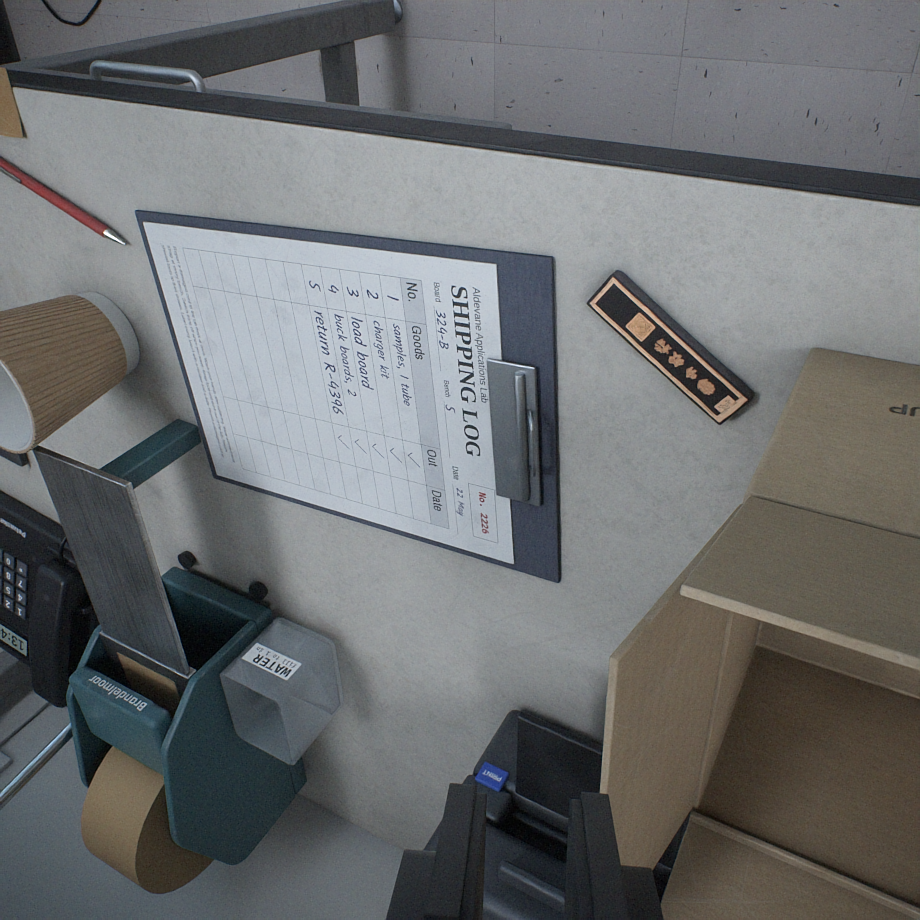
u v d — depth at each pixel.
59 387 0.592
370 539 0.641
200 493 0.729
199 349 0.617
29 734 1.051
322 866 0.904
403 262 0.481
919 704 0.453
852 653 0.463
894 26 1.048
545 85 1.307
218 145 0.512
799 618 0.202
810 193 0.359
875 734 0.438
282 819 0.950
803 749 0.433
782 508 0.287
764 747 0.435
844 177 0.366
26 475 0.882
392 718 0.764
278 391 0.597
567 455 0.501
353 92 1.305
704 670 0.333
